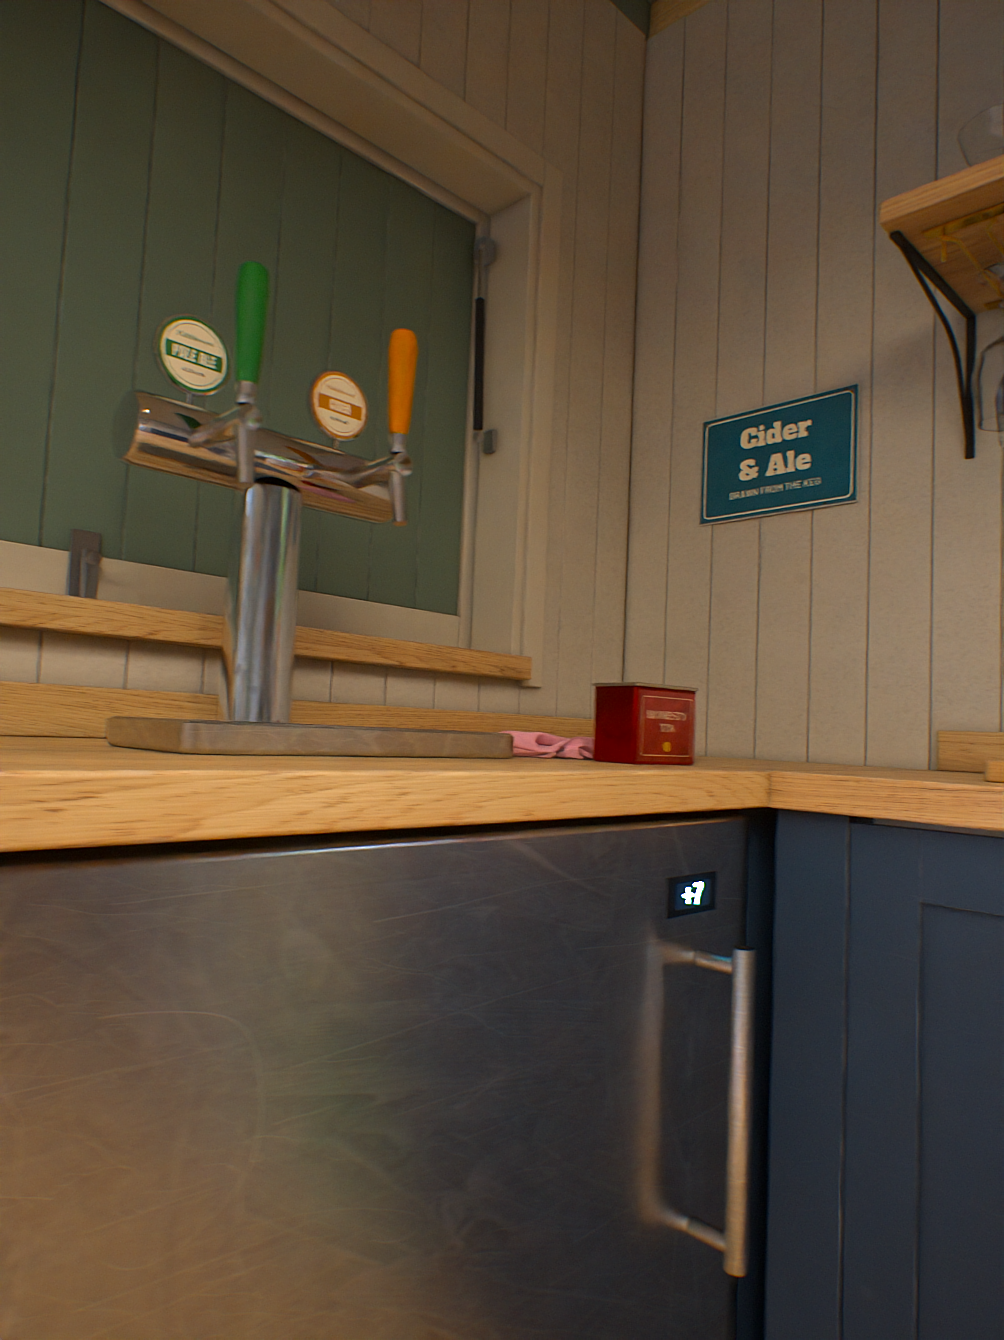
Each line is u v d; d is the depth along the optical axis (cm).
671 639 168.0
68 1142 46.5
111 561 116.6
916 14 143.7
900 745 136.3
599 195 172.8
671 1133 85.0
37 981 45.5
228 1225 52.7
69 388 113.9
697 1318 87.7
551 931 73.4
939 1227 82.5
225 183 129.9
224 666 97.1
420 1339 62.9
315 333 140.4
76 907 46.9
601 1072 77.7
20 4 110.6
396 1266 61.5
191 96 126.4
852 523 144.5
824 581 147.2
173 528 123.4
